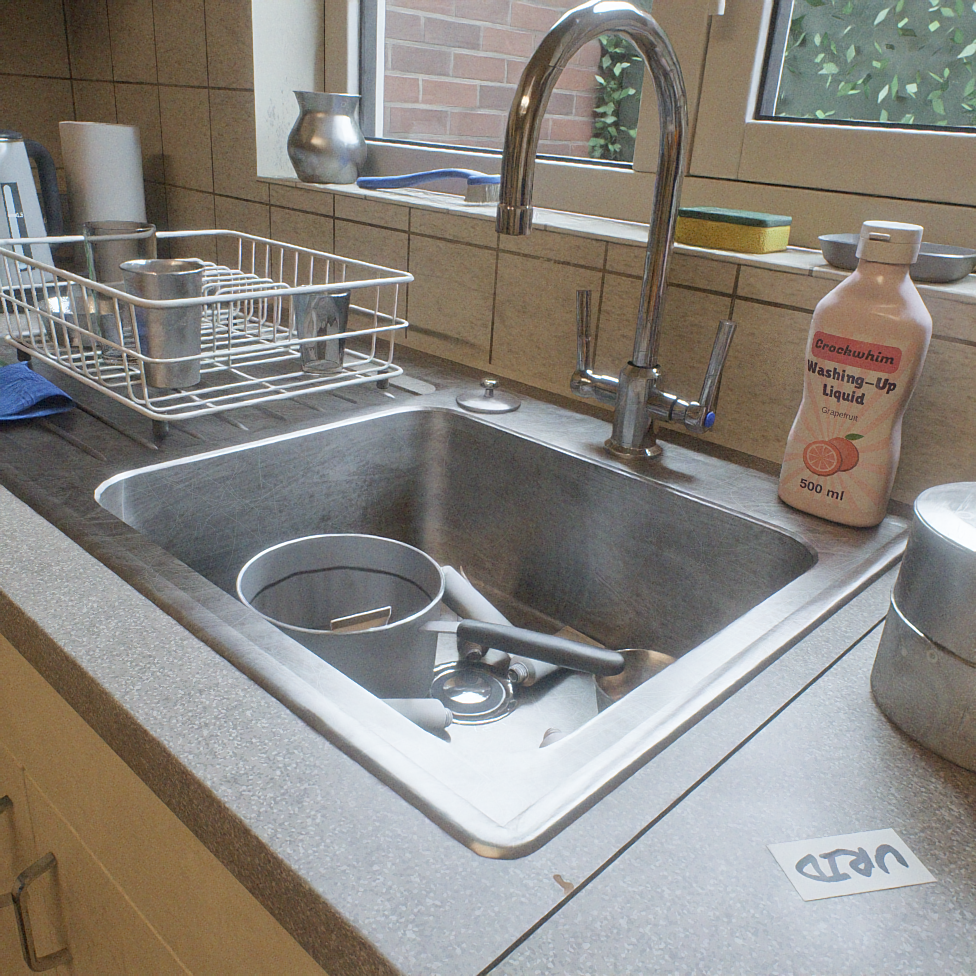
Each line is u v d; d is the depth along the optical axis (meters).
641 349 0.786
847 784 0.425
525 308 1.010
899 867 0.377
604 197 1.044
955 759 0.439
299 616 0.814
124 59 1.471
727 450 0.858
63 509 0.635
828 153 0.863
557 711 0.742
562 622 0.863
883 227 0.626
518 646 0.641
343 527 0.887
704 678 0.494
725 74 0.914
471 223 1.035
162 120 1.436
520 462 0.864
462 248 1.054
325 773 0.408
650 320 0.774
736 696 0.485
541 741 0.705
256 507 0.805
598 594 0.827
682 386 0.895
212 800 0.392
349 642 0.661
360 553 0.810
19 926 0.681
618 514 0.795
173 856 0.505
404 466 0.926
